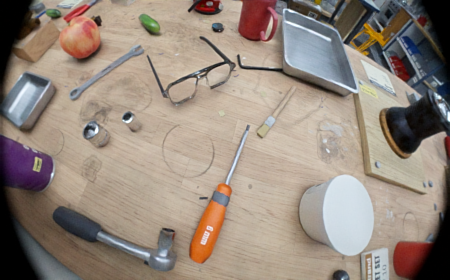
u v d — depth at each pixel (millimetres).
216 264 174
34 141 194
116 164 206
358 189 167
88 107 235
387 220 216
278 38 376
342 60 355
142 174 206
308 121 278
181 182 210
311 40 397
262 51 342
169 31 337
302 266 180
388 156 252
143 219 184
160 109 251
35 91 231
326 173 240
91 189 186
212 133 245
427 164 286
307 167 241
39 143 195
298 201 217
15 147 121
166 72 284
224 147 238
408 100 385
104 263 152
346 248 137
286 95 288
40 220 151
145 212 187
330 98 313
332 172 242
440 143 337
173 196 201
